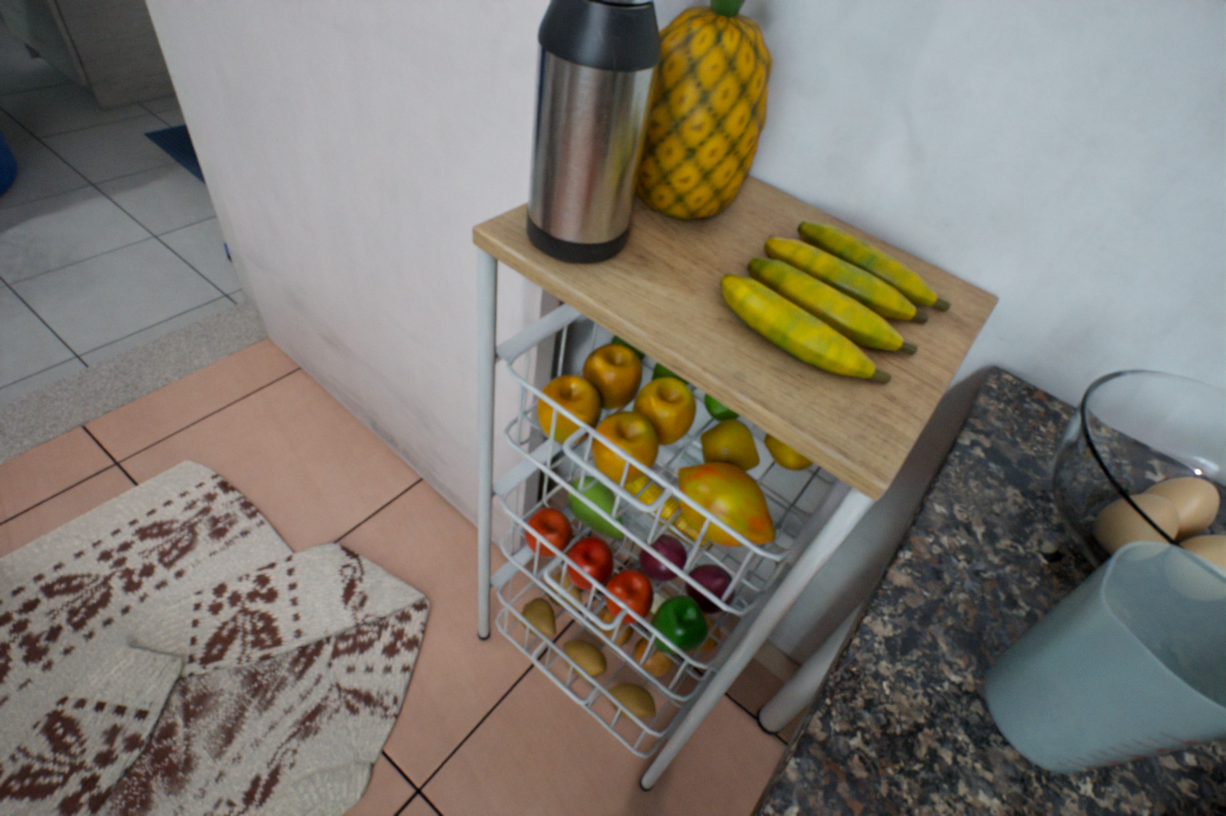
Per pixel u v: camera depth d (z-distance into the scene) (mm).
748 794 1019
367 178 872
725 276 514
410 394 1141
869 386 473
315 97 855
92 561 1089
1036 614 432
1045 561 464
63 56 1990
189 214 1793
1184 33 442
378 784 948
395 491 1292
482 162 702
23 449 1221
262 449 1309
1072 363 594
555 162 463
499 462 1046
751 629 593
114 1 1961
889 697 376
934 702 378
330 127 869
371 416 1325
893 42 551
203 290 1596
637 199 607
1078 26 474
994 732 372
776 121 648
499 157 681
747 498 618
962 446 533
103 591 1059
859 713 367
